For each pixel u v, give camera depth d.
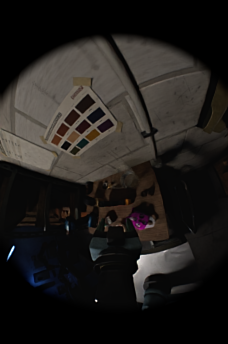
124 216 0.382
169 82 0.070
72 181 0.550
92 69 0.052
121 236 0.092
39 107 0.078
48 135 0.157
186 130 0.205
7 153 0.112
